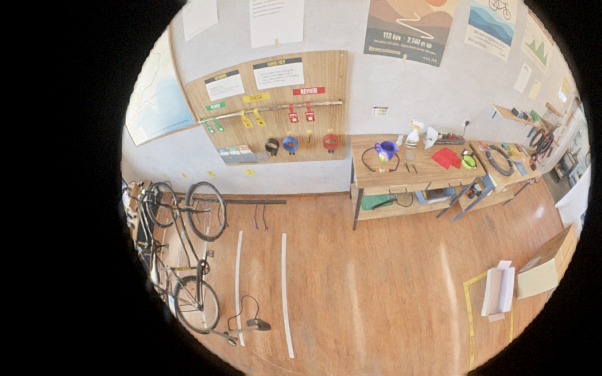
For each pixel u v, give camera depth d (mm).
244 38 604
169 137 910
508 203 1943
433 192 1659
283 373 551
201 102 799
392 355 829
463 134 1392
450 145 1280
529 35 490
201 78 671
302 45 730
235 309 960
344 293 1278
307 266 1418
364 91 1012
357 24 674
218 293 1013
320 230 1671
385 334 1003
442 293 1249
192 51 510
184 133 948
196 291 711
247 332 819
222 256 1304
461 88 1009
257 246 1469
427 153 1195
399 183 1020
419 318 1095
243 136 1119
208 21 416
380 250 1573
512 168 1190
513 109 1051
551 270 577
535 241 1450
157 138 834
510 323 720
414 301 1222
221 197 1587
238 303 1017
